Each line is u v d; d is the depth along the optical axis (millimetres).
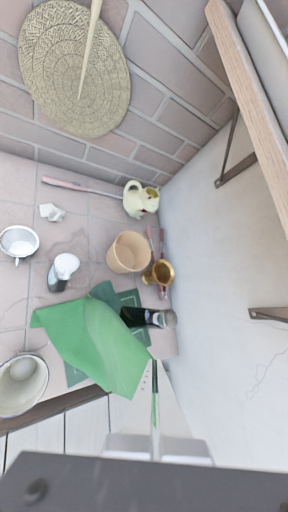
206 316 476
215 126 455
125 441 78
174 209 612
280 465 321
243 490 56
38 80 315
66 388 377
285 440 317
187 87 361
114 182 620
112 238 547
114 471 62
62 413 408
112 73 317
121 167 552
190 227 542
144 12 264
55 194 491
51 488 57
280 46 181
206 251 486
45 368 281
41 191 473
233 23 236
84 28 263
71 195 516
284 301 328
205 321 478
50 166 508
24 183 456
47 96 340
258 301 366
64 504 53
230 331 415
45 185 484
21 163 467
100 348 330
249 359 376
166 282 508
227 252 432
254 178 386
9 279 380
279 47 187
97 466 63
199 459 71
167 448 75
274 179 165
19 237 397
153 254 588
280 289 334
